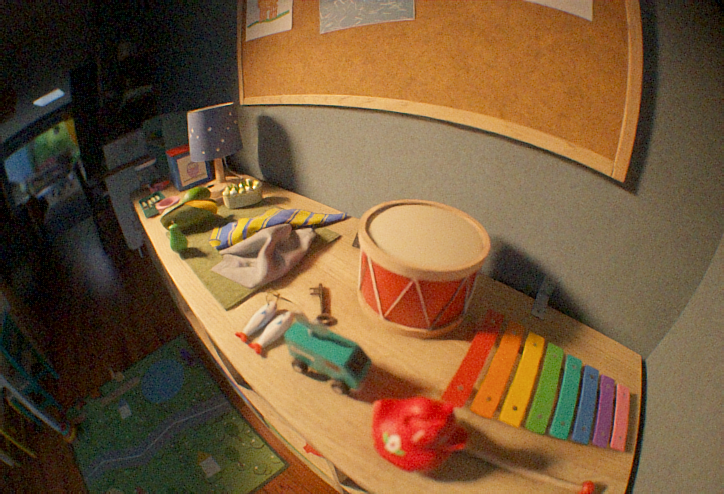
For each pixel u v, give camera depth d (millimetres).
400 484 192
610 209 261
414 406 184
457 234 338
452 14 269
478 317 363
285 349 324
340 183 607
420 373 297
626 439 149
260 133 724
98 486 440
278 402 264
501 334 316
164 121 879
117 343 1100
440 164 431
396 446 196
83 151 3244
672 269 198
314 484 715
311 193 691
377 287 333
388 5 314
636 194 221
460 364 281
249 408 950
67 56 1539
